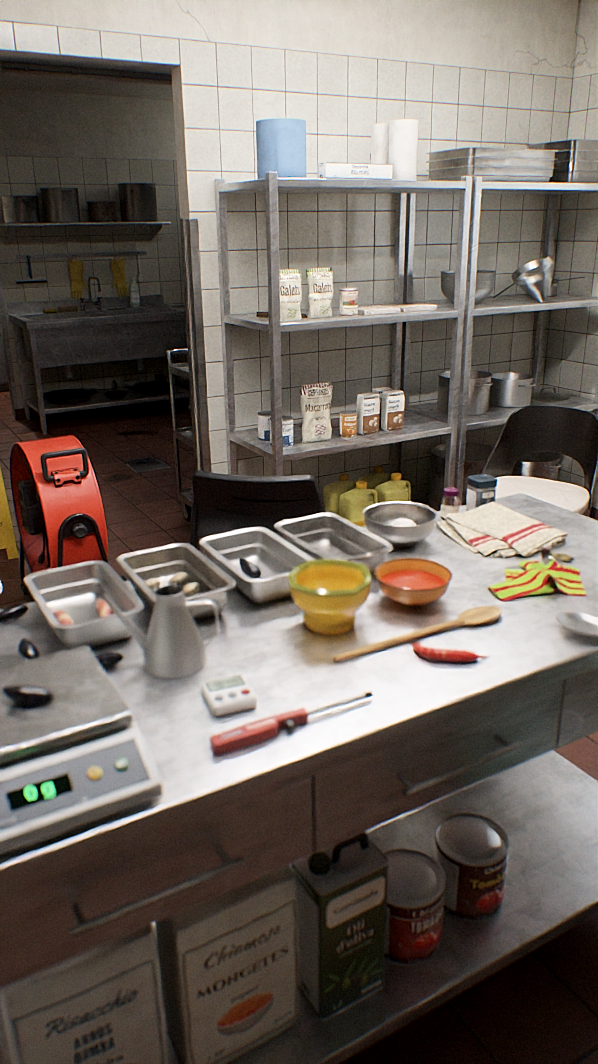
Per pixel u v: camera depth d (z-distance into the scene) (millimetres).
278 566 1681
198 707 1215
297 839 1186
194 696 1244
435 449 4163
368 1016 1469
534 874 1783
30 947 1006
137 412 7265
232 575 1581
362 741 1147
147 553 1635
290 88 3289
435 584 1540
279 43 3211
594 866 1803
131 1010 1218
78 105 6518
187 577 1621
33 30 2778
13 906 975
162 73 5686
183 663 1290
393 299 3844
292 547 1646
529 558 1738
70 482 3140
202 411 3532
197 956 1273
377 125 3269
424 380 4096
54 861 949
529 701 1364
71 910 1020
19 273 6682
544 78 3895
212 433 3592
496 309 3564
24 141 6404
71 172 6644
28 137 6409
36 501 3298
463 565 1707
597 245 4036
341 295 3261
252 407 3652
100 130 6656
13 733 1007
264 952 1346
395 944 1555
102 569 1570
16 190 6482
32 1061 1161
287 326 3076
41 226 6656
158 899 1029
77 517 3103
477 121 3781
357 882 1390
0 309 6692
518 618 1474
